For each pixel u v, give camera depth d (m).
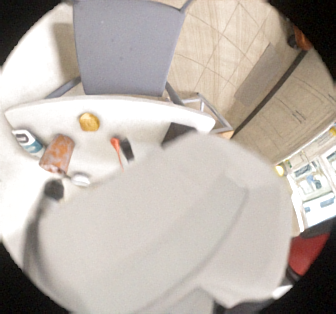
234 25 0.239
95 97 0.138
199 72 0.641
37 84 0.122
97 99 0.137
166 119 0.213
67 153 0.172
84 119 0.149
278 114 0.666
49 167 0.150
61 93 0.208
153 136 0.257
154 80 0.325
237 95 0.839
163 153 0.052
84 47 0.144
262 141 0.928
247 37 0.290
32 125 0.108
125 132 0.225
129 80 0.305
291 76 0.357
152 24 0.140
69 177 0.411
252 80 0.644
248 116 1.151
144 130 0.232
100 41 0.149
